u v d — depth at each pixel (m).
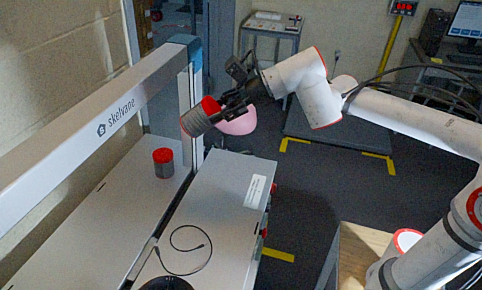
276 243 1.863
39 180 0.444
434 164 2.546
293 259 1.780
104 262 0.862
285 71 0.719
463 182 2.381
